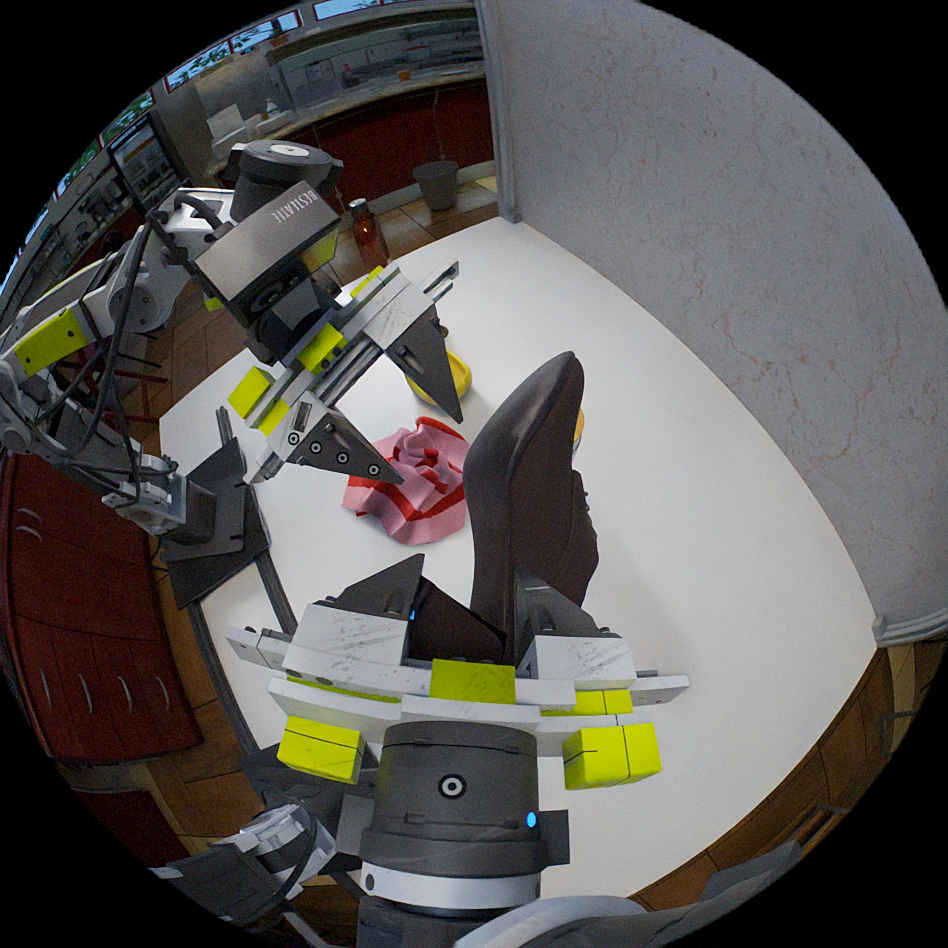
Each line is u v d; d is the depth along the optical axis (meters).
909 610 0.240
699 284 0.451
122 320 0.131
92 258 1.973
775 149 0.184
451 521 0.486
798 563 0.402
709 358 0.525
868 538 0.334
